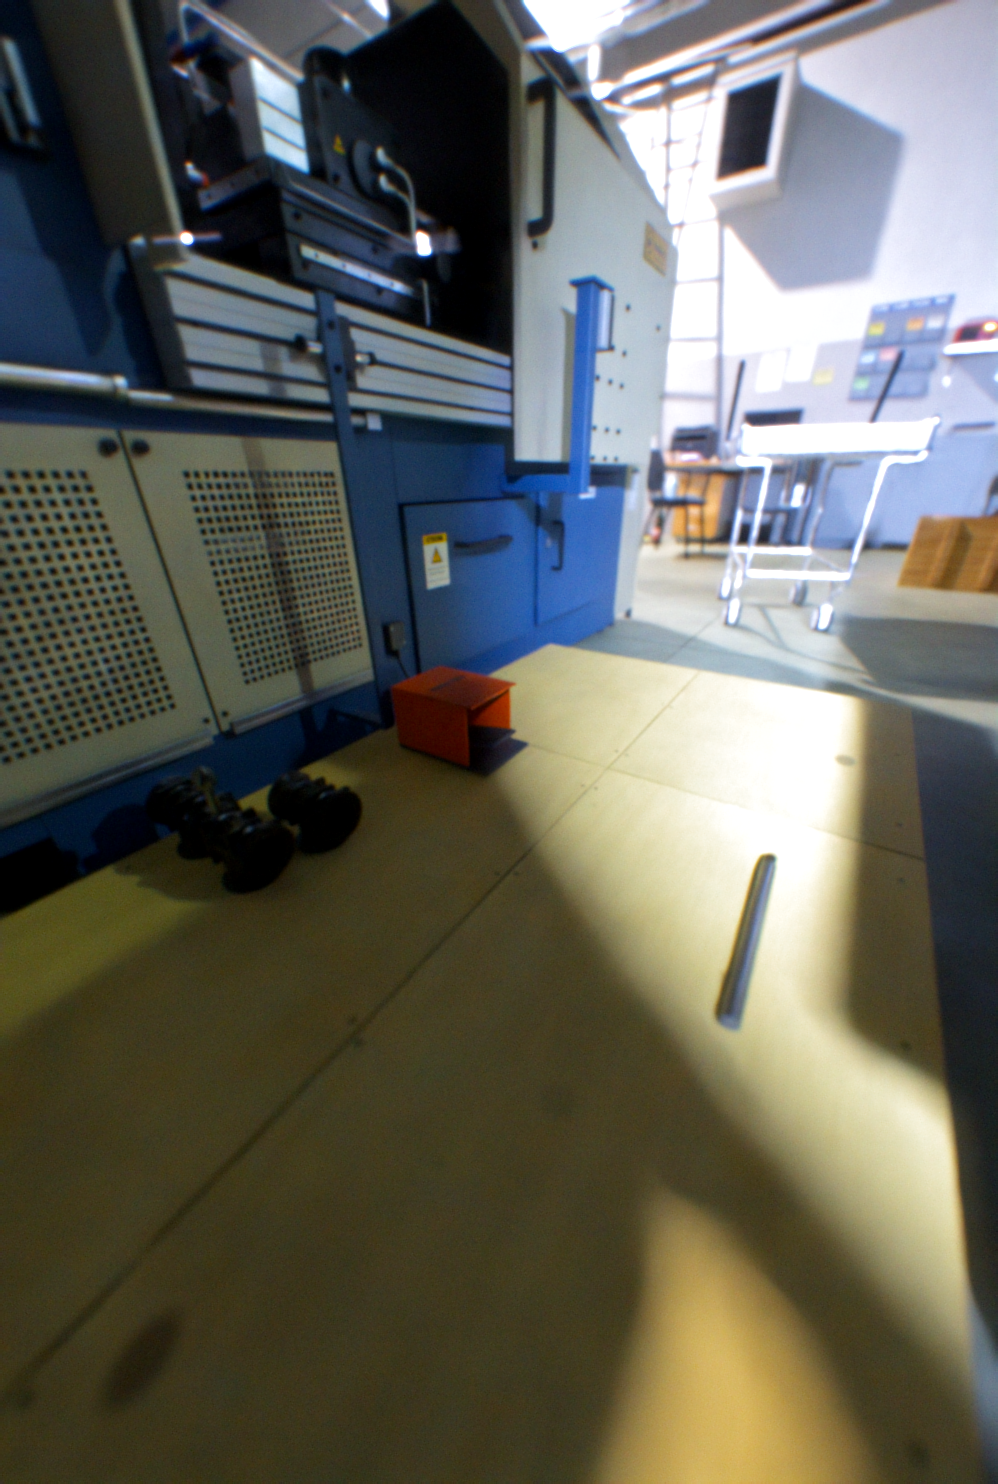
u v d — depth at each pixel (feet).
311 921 2.113
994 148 12.045
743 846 2.523
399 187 3.161
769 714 3.912
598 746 3.466
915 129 12.540
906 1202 1.286
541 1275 1.172
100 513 4.001
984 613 8.455
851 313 14.466
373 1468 0.945
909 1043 1.645
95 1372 1.049
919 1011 1.743
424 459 3.726
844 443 5.902
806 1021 1.713
